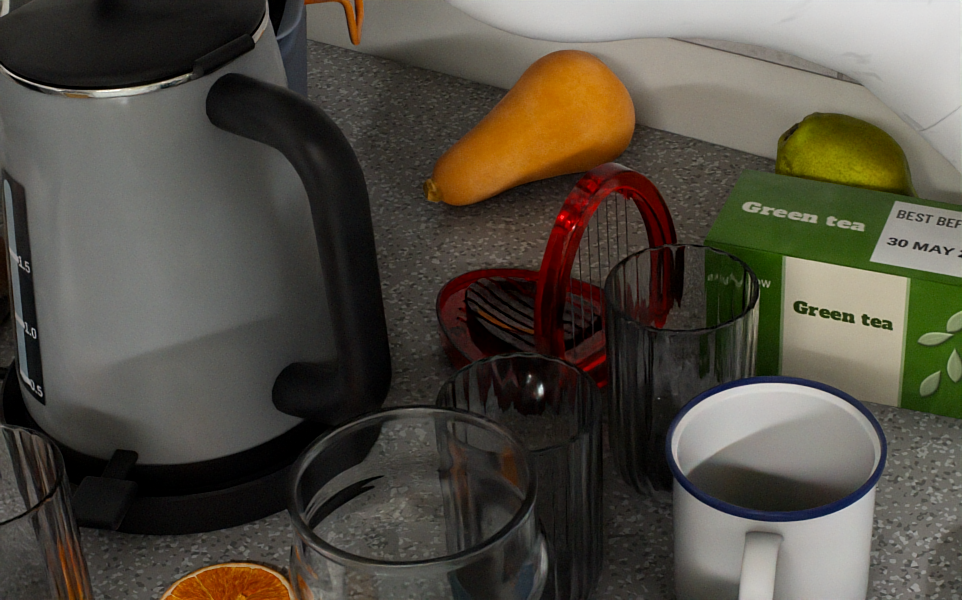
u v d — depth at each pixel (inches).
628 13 18.78
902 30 18.00
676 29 19.00
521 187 45.24
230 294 34.98
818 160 40.92
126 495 35.11
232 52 33.13
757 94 45.14
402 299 42.09
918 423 37.94
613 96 44.11
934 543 35.28
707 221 43.75
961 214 38.15
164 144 33.32
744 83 45.18
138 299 34.56
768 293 38.02
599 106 43.94
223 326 35.16
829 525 31.92
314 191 32.40
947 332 36.97
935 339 37.16
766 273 37.79
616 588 34.91
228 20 33.72
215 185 34.03
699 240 43.20
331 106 48.58
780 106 44.98
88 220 33.94
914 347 37.43
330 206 32.42
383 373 34.34
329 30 51.13
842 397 33.74
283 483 36.61
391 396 39.54
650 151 46.15
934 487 36.47
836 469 34.51
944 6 17.72
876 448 32.79
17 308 36.19
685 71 45.88
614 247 43.16
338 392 34.78
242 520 36.61
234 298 35.05
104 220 33.88
